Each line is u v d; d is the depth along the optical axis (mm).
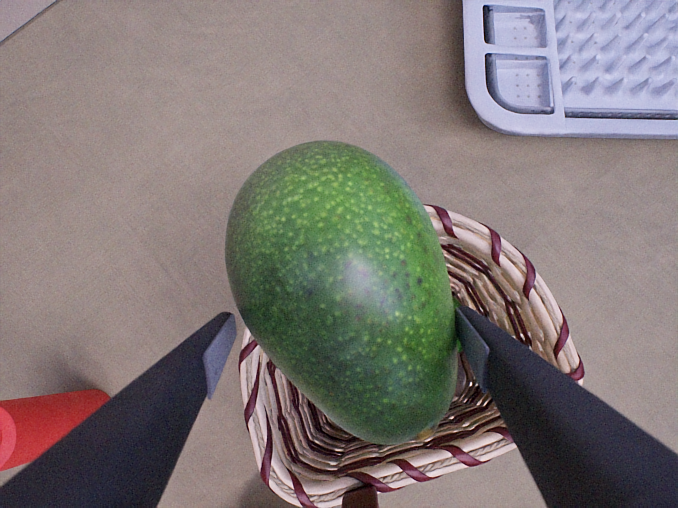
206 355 122
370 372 126
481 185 553
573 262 531
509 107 504
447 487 489
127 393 100
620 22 543
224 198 563
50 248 560
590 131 484
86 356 532
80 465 76
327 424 483
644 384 501
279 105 585
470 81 497
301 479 290
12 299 549
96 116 592
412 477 277
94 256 555
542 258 533
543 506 482
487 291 379
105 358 531
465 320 141
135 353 530
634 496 66
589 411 88
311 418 432
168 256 552
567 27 544
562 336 293
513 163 557
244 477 499
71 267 554
